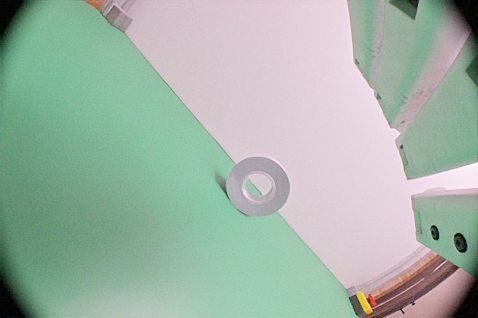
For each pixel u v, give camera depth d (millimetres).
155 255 58
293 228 298
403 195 245
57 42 57
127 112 103
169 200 90
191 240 83
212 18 189
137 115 113
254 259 119
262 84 219
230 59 211
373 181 245
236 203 159
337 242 303
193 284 61
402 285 569
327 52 188
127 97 114
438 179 217
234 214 148
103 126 75
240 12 182
